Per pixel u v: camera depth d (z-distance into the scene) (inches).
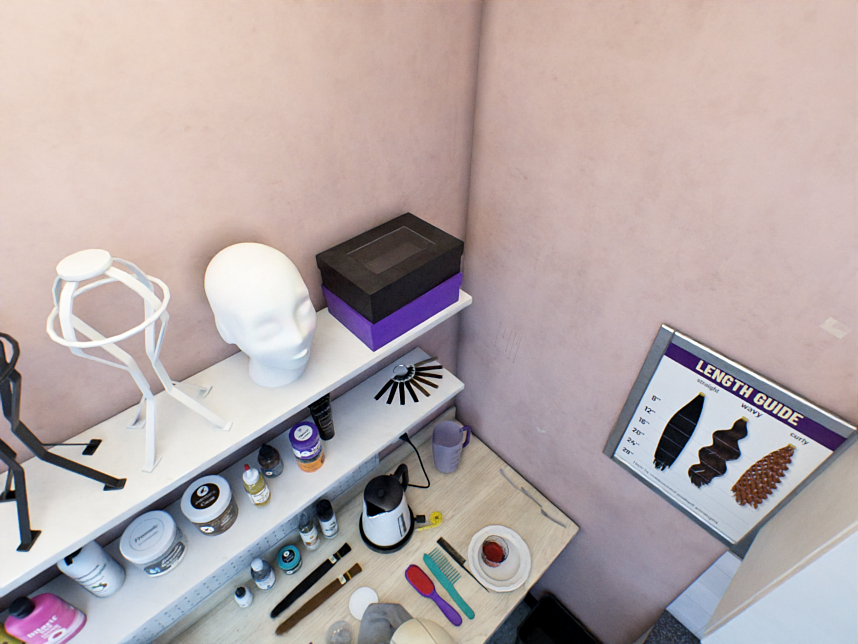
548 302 46.47
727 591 34.87
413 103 37.37
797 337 30.69
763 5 24.67
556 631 77.37
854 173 24.95
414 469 66.06
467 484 64.42
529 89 37.38
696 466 41.44
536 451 60.13
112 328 29.91
